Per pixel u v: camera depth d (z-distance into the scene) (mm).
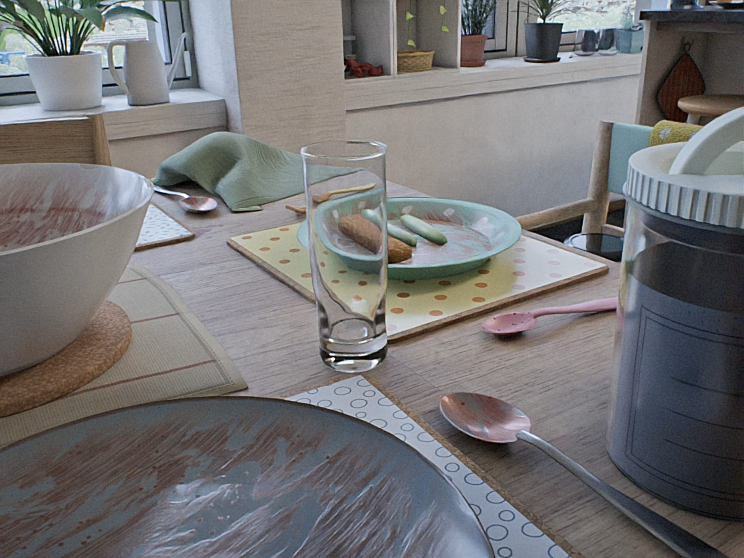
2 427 421
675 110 2370
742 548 317
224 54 2076
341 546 307
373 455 351
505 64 2848
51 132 1204
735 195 278
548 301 569
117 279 478
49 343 453
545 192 3046
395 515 318
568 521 336
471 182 2808
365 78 2444
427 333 522
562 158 3037
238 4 1944
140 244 715
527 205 3012
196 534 317
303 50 2085
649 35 2220
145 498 341
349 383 451
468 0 2666
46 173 578
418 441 391
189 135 2155
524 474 369
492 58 3078
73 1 2013
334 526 319
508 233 653
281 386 458
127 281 631
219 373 473
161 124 2081
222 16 2020
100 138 1221
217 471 357
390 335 512
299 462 358
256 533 316
